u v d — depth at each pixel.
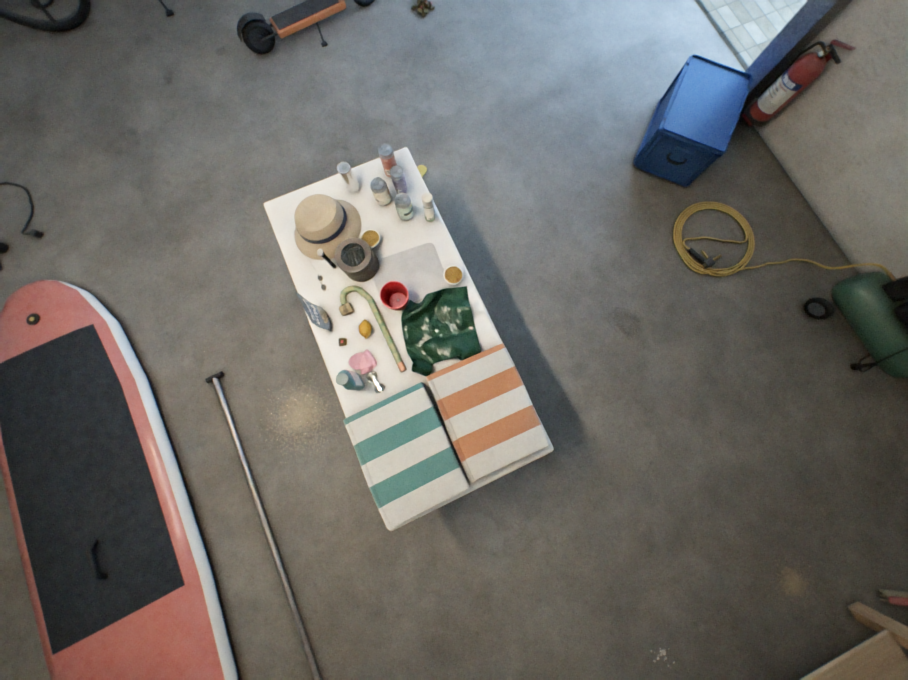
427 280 1.383
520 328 2.105
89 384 1.881
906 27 1.634
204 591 1.726
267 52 2.457
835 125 1.998
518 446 1.194
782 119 2.218
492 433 1.198
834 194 2.132
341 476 1.937
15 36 2.484
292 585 1.832
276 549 1.847
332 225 1.297
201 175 2.287
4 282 2.139
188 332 2.087
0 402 1.869
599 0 2.583
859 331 1.948
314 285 1.378
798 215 2.259
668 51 2.499
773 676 1.770
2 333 1.935
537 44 2.505
